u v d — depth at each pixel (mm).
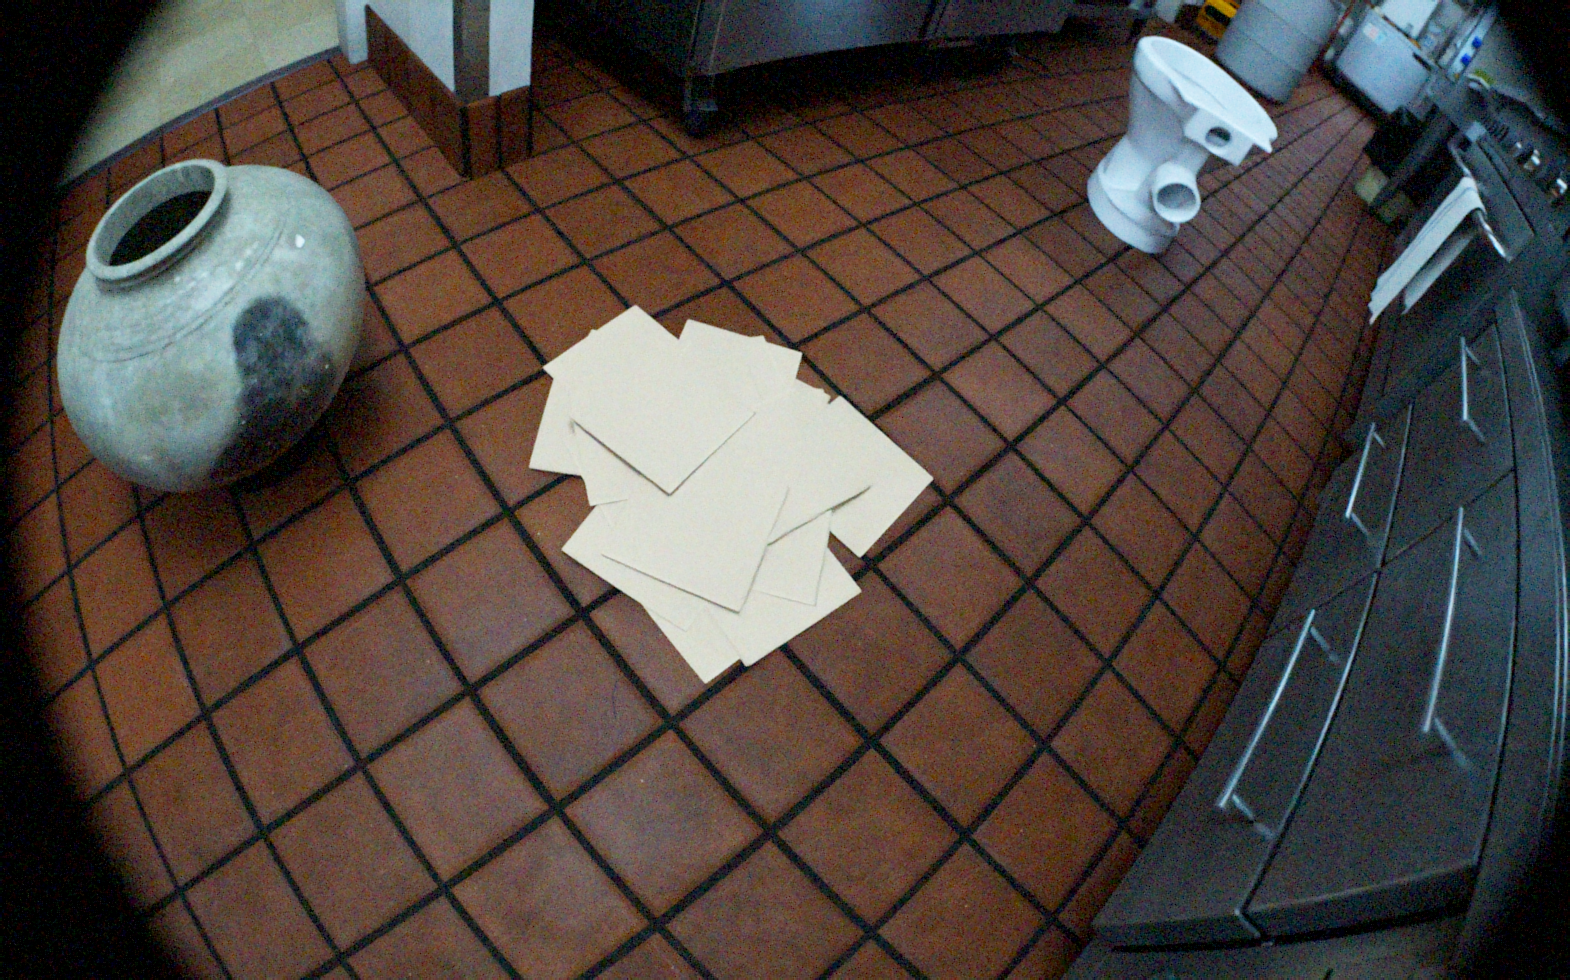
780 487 863
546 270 994
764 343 1005
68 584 532
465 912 546
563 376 894
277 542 677
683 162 1208
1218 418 1213
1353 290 1817
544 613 736
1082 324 1238
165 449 457
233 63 1144
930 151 1434
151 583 588
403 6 962
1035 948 656
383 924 509
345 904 505
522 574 752
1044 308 1232
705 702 734
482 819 602
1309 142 2696
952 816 727
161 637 564
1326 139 2921
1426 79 3671
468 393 853
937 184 1364
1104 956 532
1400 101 3942
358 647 652
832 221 1209
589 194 1106
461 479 790
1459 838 242
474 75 914
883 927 642
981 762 768
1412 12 3477
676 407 889
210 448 493
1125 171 1429
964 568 901
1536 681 261
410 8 942
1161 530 1024
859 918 644
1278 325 1489
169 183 476
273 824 519
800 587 824
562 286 984
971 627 859
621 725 696
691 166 1206
